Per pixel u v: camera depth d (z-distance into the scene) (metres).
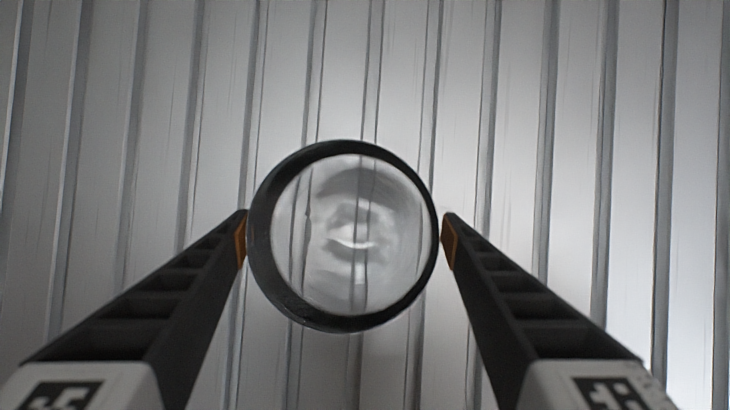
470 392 0.280
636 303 0.270
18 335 0.271
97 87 0.278
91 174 0.276
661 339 0.273
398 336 0.270
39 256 0.273
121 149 0.276
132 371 0.084
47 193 0.275
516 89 0.277
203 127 0.277
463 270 0.144
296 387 0.280
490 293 0.117
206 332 0.121
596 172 0.275
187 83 0.278
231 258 0.145
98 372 0.084
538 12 0.280
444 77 0.278
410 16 0.280
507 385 0.104
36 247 0.274
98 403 0.077
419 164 0.276
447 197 0.274
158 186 0.275
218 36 0.280
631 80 0.277
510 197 0.274
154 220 0.274
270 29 0.280
